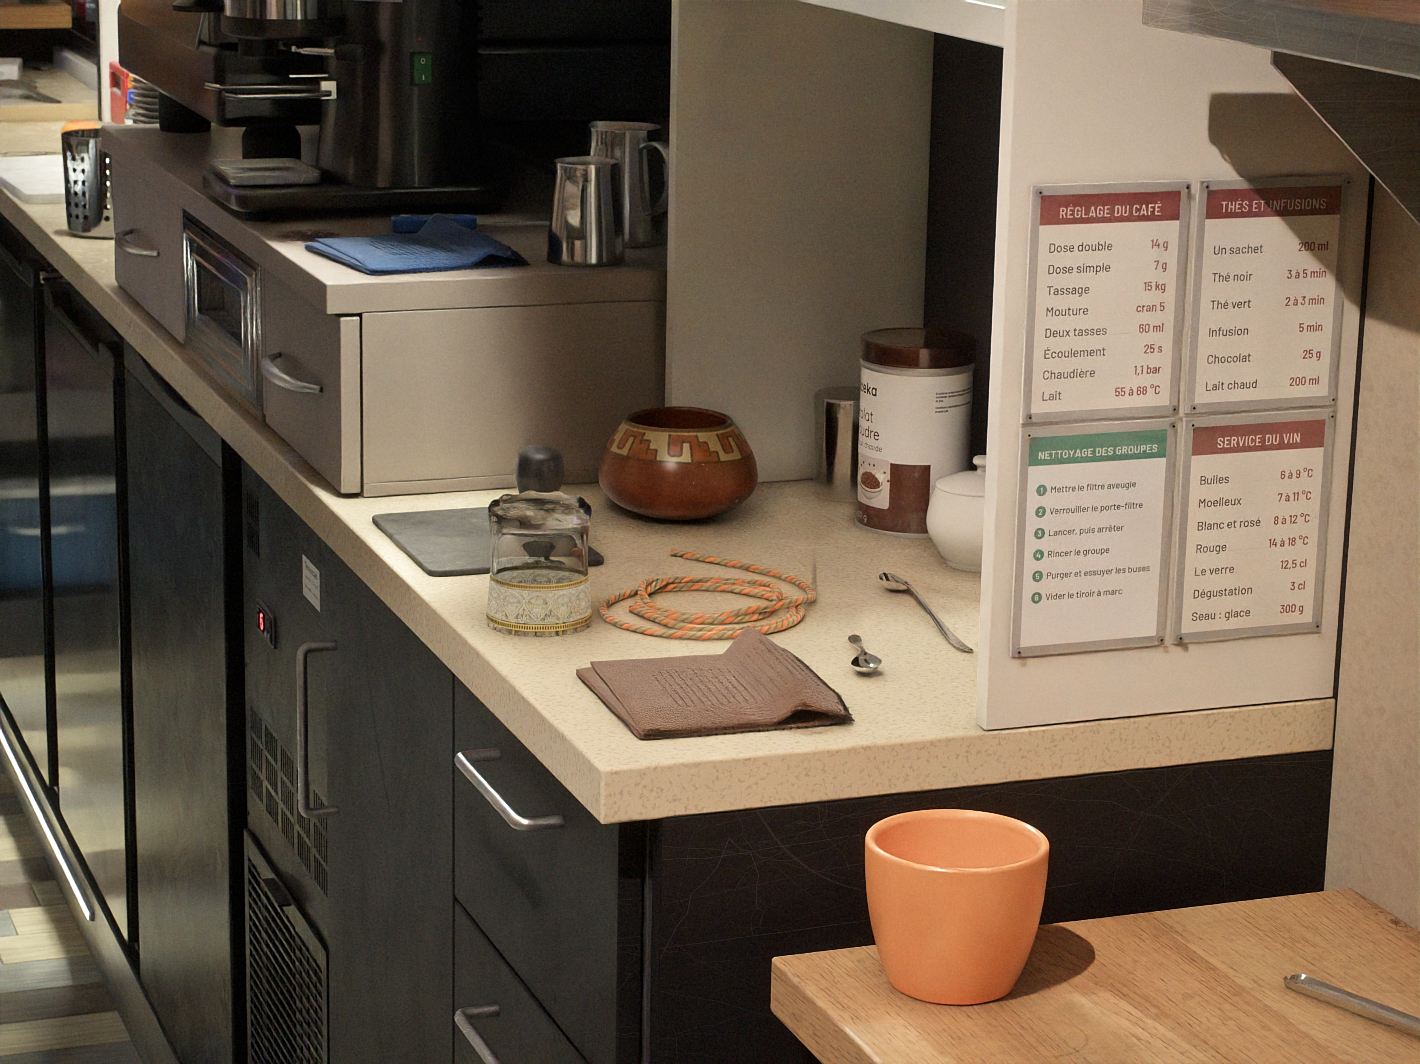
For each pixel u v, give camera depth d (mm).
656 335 2887
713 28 2794
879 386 2710
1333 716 2299
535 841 2343
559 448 2881
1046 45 2094
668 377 2868
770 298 2874
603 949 2204
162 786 3826
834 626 2454
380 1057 2854
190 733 3629
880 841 2099
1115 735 2239
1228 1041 2014
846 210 2879
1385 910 2245
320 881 3094
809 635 2428
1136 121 2130
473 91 3187
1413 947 2177
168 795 3791
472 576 2577
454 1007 2603
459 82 3160
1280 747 2289
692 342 2858
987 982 2054
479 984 2518
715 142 2820
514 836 2395
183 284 3451
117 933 4286
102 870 4314
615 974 2182
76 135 4256
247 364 3143
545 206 3238
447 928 2600
